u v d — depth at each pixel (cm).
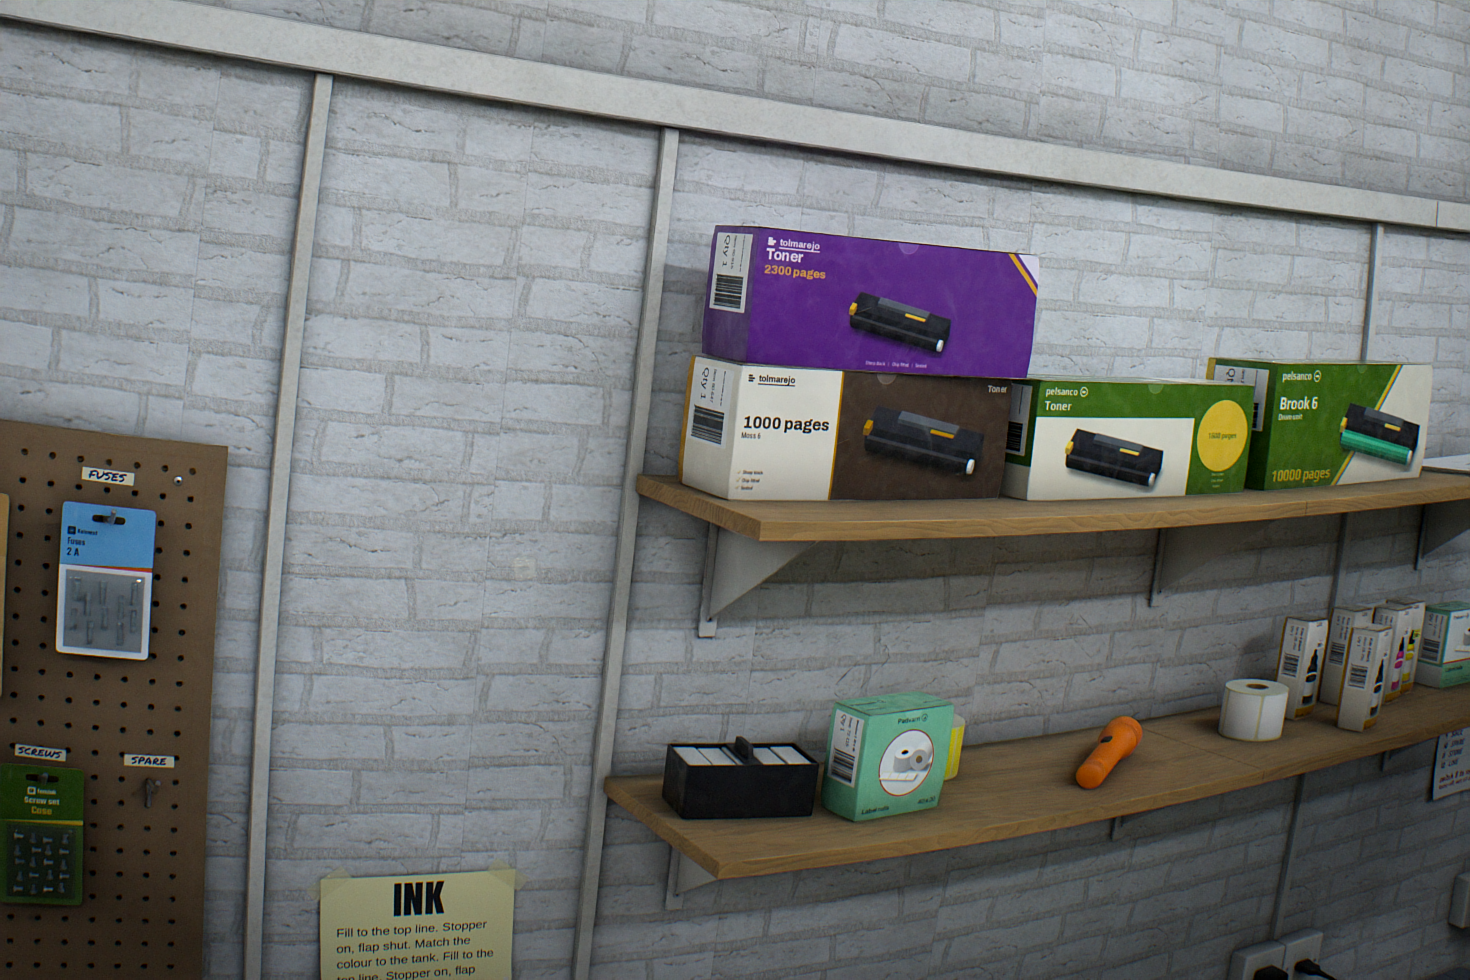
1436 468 185.5
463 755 136.1
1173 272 181.9
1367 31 203.4
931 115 167.4
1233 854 180.7
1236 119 189.2
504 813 137.1
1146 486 155.3
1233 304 186.3
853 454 141.5
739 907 147.2
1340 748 157.5
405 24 141.8
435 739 135.1
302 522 132.2
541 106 145.4
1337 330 195.5
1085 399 152.8
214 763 125.2
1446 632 184.8
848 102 162.7
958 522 134.2
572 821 140.1
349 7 139.5
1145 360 178.6
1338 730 165.3
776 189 157.7
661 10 153.8
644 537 147.2
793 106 157.0
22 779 113.2
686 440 142.9
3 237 123.0
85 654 117.2
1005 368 149.1
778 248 140.3
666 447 149.3
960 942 159.4
